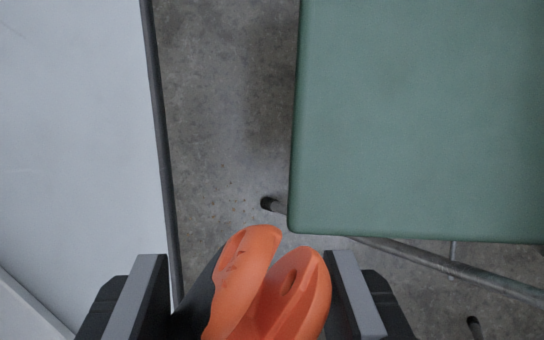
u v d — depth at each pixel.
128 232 0.351
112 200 0.347
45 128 0.339
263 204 1.045
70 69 0.335
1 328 0.337
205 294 0.115
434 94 0.616
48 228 0.346
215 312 0.104
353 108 0.610
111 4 0.333
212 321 0.104
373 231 0.631
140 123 0.343
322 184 0.618
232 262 0.108
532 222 0.643
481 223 0.639
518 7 0.611
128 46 0.336
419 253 0.712
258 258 0.105
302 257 0.120
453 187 0.631
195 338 0.124
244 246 0.109
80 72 0.336
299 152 0.613
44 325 0.339
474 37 0.611
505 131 0.627
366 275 0.125
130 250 0.352
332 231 0.628
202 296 0.117
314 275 0.113
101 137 0.342
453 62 0.613
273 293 0.125
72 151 0.342
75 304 0.354
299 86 0.606
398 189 0.626
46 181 0.343
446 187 0.630
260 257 0.105
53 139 0.340
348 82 0.606
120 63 0.337
